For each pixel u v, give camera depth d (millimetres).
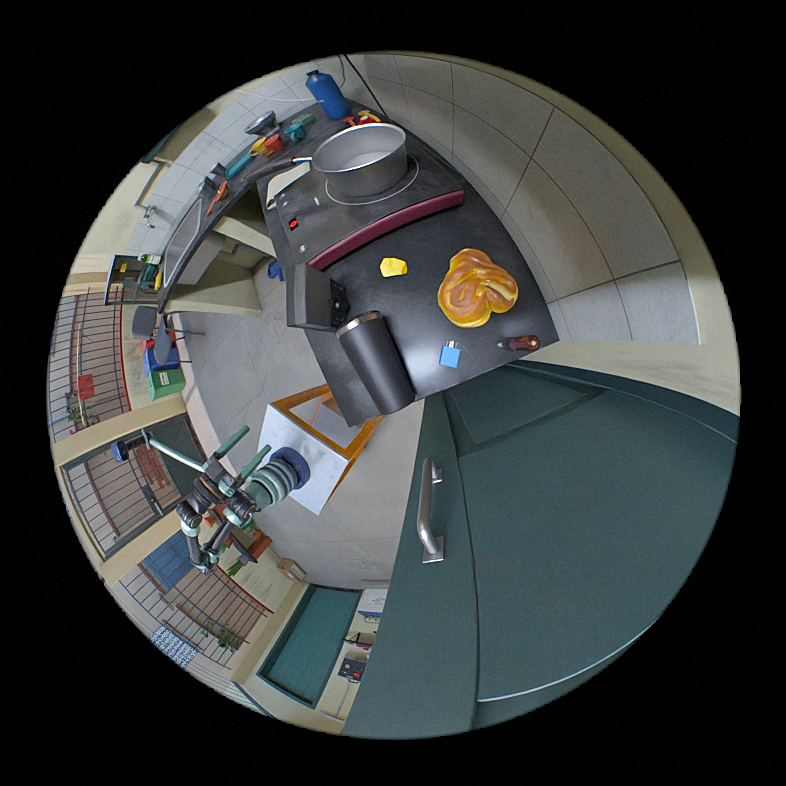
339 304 332
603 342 198
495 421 396
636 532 54
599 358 220
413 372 384
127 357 1030
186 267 525
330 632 1363
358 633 1262
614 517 84
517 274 303
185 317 1581
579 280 185
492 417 421
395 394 328
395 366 327
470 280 284
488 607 85
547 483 176
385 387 324
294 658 828
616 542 64
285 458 660
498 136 97
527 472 212
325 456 674
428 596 116
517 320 324
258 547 1860
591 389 298
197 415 1847
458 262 287
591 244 124
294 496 765
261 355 1431
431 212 285
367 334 304
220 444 1829
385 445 1389
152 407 1367
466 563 137
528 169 119
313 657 903
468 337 351
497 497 201
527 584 88
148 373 1290
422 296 349
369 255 347
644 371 126
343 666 708
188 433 1889
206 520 1453
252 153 273
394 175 219
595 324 194
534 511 153
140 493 1326
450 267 309
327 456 672
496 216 277
